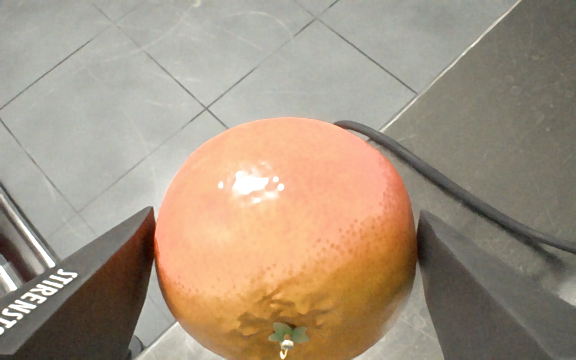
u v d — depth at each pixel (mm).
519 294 89
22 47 1474
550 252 278
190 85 1388
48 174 1301
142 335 1128
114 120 1355
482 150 305
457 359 104
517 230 278
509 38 336
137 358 268
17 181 1298
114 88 1396
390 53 1396
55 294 87
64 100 1390
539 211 288
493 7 1442
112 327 103
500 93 320
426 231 119
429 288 116
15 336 75
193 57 1425
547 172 297
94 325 95
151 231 123
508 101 317
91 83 1407
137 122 1349
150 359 266
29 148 1335
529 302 86
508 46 334
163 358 266
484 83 323
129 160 1305
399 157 306
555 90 319
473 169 300
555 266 275
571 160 299
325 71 1384
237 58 1416
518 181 295
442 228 114
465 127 311
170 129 1336
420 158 305
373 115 1321
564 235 281
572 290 269
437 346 262
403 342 263
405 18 1441
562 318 81
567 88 319
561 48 331
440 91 322
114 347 105
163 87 1390
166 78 1401
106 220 1242
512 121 311
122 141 1329
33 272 968
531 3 347
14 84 1422
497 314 88
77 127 1353
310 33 1438
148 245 120
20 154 1329
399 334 265
